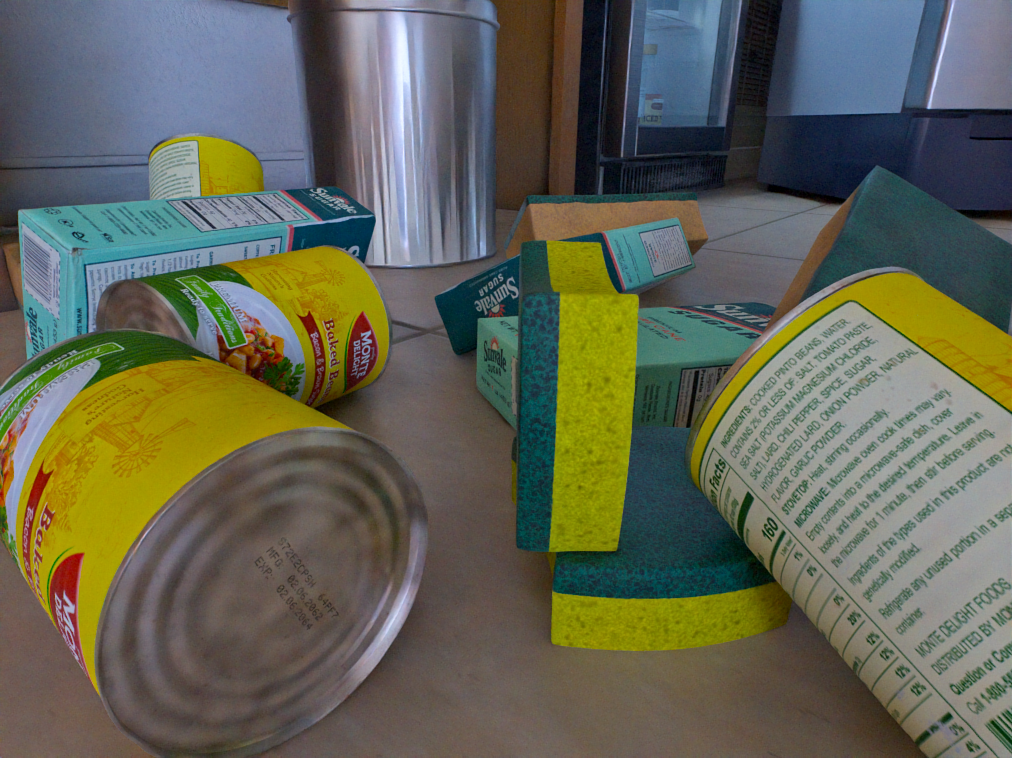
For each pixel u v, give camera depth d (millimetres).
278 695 154
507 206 1126
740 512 158
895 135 1079
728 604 183
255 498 136
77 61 899
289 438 138
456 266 680
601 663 181
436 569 218
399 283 604
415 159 631
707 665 181
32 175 882
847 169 1207
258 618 145
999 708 111
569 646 187
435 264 671
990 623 113
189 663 135
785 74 1431
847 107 1208
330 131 632
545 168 1062
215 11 1025
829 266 269
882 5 1107
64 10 876
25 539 148
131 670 127
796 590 149
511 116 1071
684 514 200
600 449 163
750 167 1917
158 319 262
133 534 121
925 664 121
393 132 619
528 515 173
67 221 289
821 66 1291
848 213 314
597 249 222
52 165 900
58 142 904
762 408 147
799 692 173
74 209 299
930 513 121
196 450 132
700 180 1357
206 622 136
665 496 210
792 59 1401
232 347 263
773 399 146
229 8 1041
